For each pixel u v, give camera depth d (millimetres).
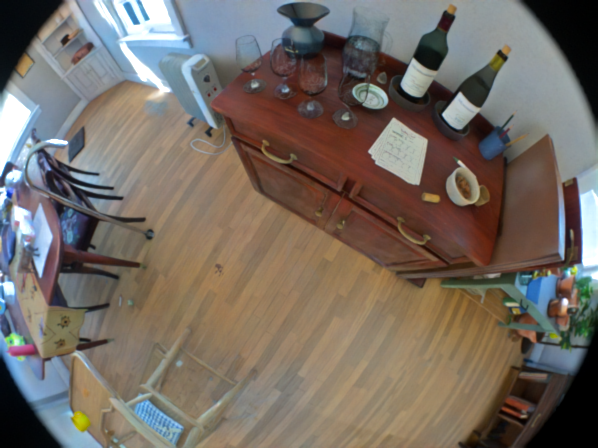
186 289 1166
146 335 1091
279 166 672
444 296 1127
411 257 701
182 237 1237
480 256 400
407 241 607
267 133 493
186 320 1122
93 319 1096
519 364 915
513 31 167
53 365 815
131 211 1284
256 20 618
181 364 1053
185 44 878
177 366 1049
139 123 1474
